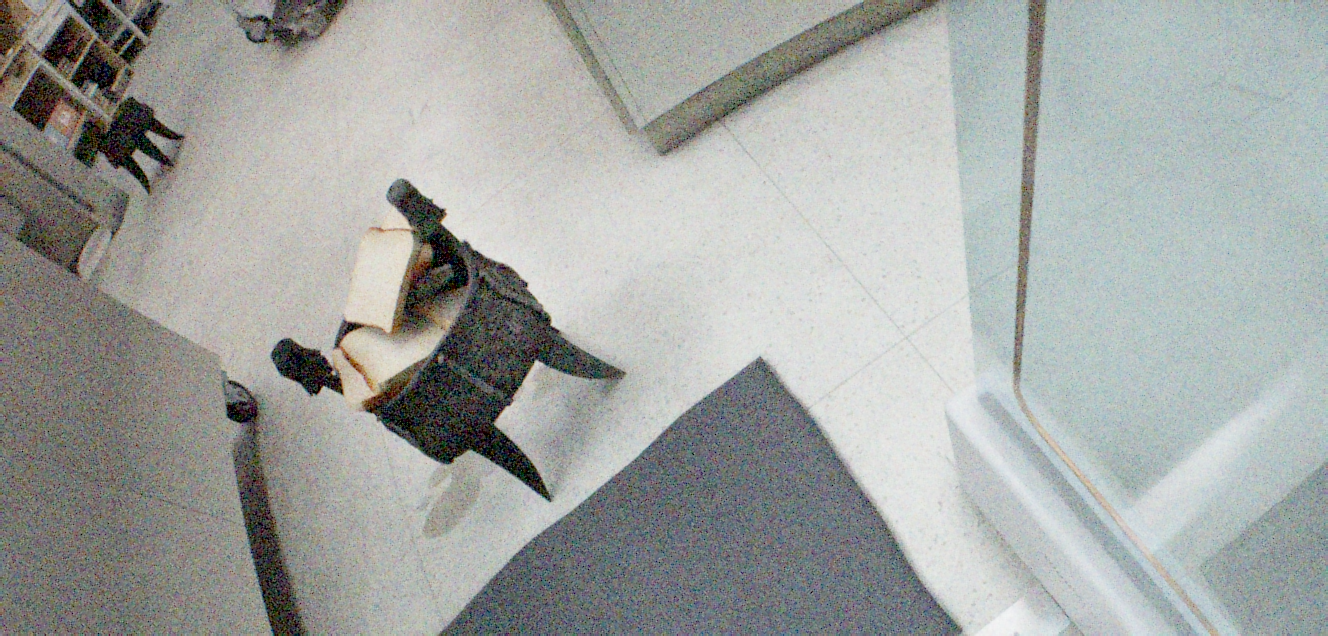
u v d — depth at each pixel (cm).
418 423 55.4
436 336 56.1
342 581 75.9
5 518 22.3
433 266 61.7
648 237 91.9
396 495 80.1
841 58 102.6
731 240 91.2
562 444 82.2
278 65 124.3
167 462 53.2
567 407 83.8
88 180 93.0
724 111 98.3
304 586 75.4
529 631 74.0
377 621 74.4
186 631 45.4
